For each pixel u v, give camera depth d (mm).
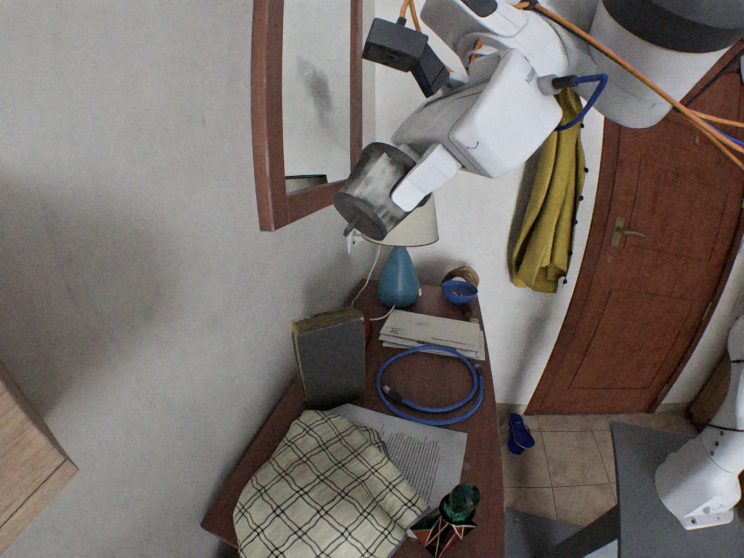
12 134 67
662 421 985
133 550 137
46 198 102
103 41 101
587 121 699
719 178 551
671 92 96
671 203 689
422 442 364
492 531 229
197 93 214
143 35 131
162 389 220
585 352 1053
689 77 77
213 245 288
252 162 332
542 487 878
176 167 216
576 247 895
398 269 698
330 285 677
